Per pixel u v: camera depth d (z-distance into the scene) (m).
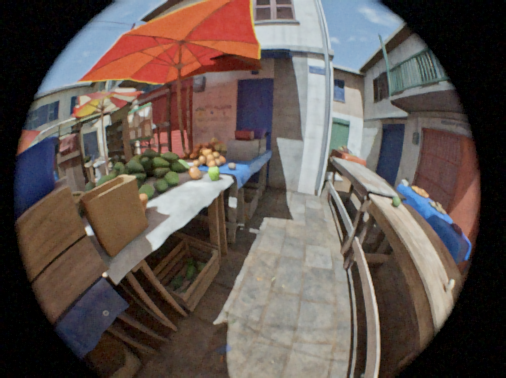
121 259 0.320
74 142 0.773
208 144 1.500
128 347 0.335
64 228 0.143
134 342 0.288
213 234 1.092
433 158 1.355
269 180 2.871
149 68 1.361
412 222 0.520
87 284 0.182
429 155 1.502
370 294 0.548
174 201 0.682
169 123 2.053
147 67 1.307
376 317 0.385
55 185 0.158
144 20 1.408
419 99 1.017
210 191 0.809
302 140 2.364
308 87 1.929
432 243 0.308
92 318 0.135
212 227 1.068
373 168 4.803
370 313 0.451
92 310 0.151
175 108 2.959
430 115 1.022
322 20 1.032
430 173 1.530
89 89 3.536
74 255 0.163
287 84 2.024
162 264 0.895
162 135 3.410
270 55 1.707
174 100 2.876
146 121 2.150
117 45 0.410
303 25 1.288
